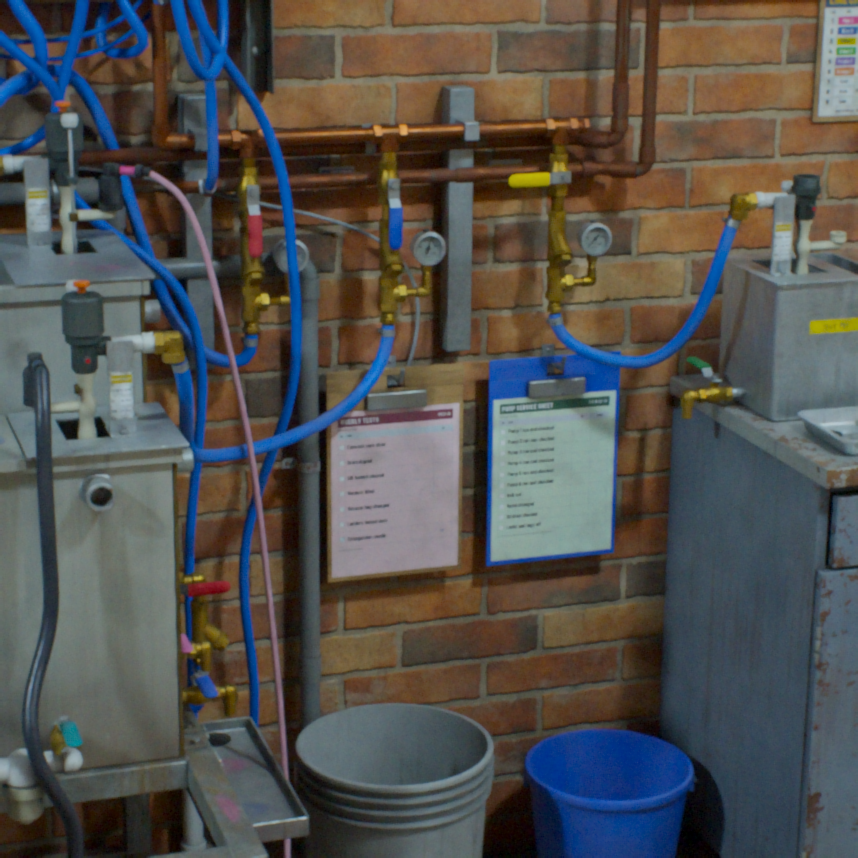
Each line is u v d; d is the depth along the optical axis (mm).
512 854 3668
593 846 3339
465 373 3383
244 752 3142
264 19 3114
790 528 3143
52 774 2546
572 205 3360
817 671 3109
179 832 3450
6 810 2679
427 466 3364
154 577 2667
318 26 3148
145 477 2626
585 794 3571
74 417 2724
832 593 3078
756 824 3339
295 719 3460
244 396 3274
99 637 2666
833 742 3154
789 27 3394
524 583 3525
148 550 2654
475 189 3300
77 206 3015
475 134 3179
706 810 3520
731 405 3326
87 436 2640
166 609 2685
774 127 3435
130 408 2643
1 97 2887
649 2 3215
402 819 3122
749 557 3284
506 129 3197
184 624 3350
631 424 3505
